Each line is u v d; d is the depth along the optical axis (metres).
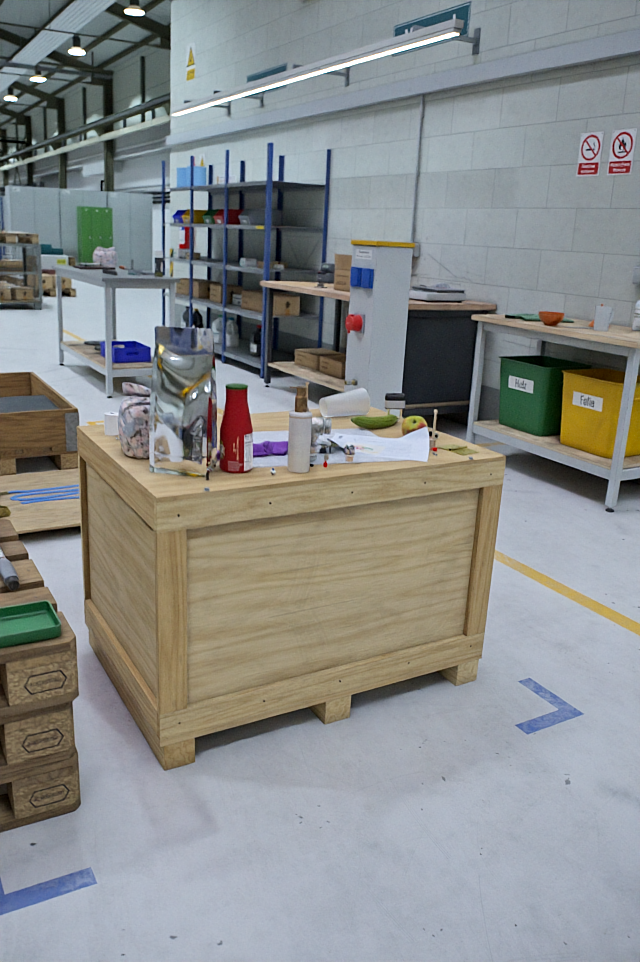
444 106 5.614
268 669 2.023
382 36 6.144
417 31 4.994
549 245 4.916
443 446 2.269
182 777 1.910
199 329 1.829
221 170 8.961
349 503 1.984
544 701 2.309
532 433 4.579
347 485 1.965
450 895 1.596
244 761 1.981
